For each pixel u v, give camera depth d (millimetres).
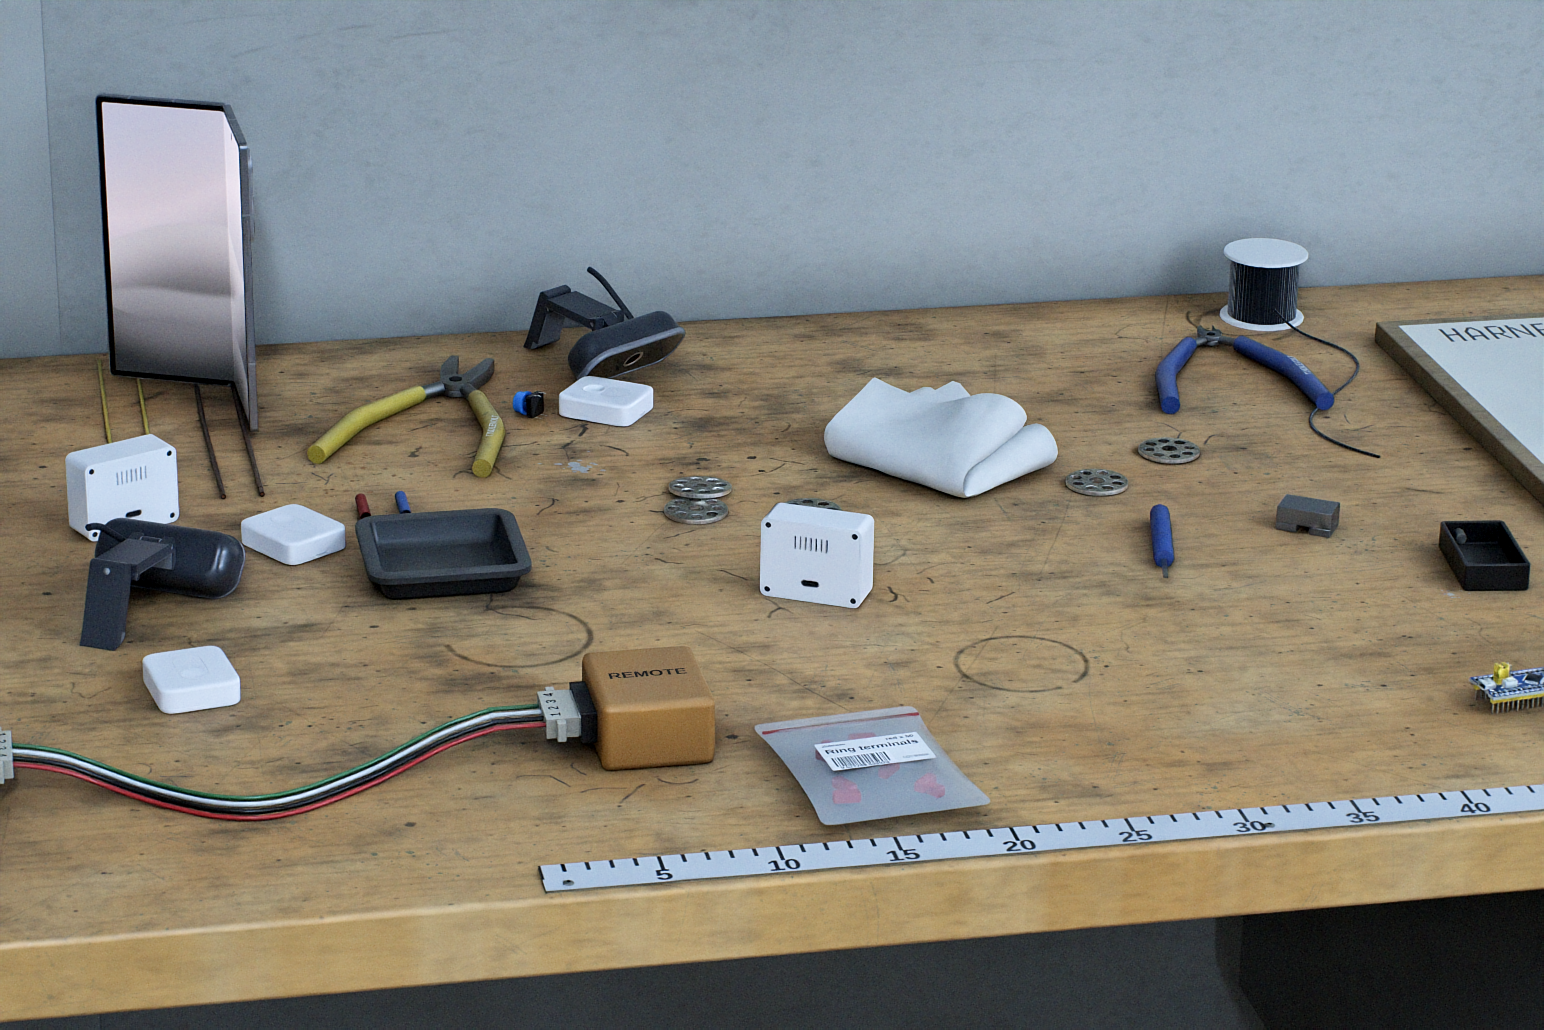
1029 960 2409
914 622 1810
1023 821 1621
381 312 2161
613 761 1655
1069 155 2208
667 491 1957
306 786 1638
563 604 1823
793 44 2150
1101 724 1710
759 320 2198
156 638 1781
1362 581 1862
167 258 2060
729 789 1645
